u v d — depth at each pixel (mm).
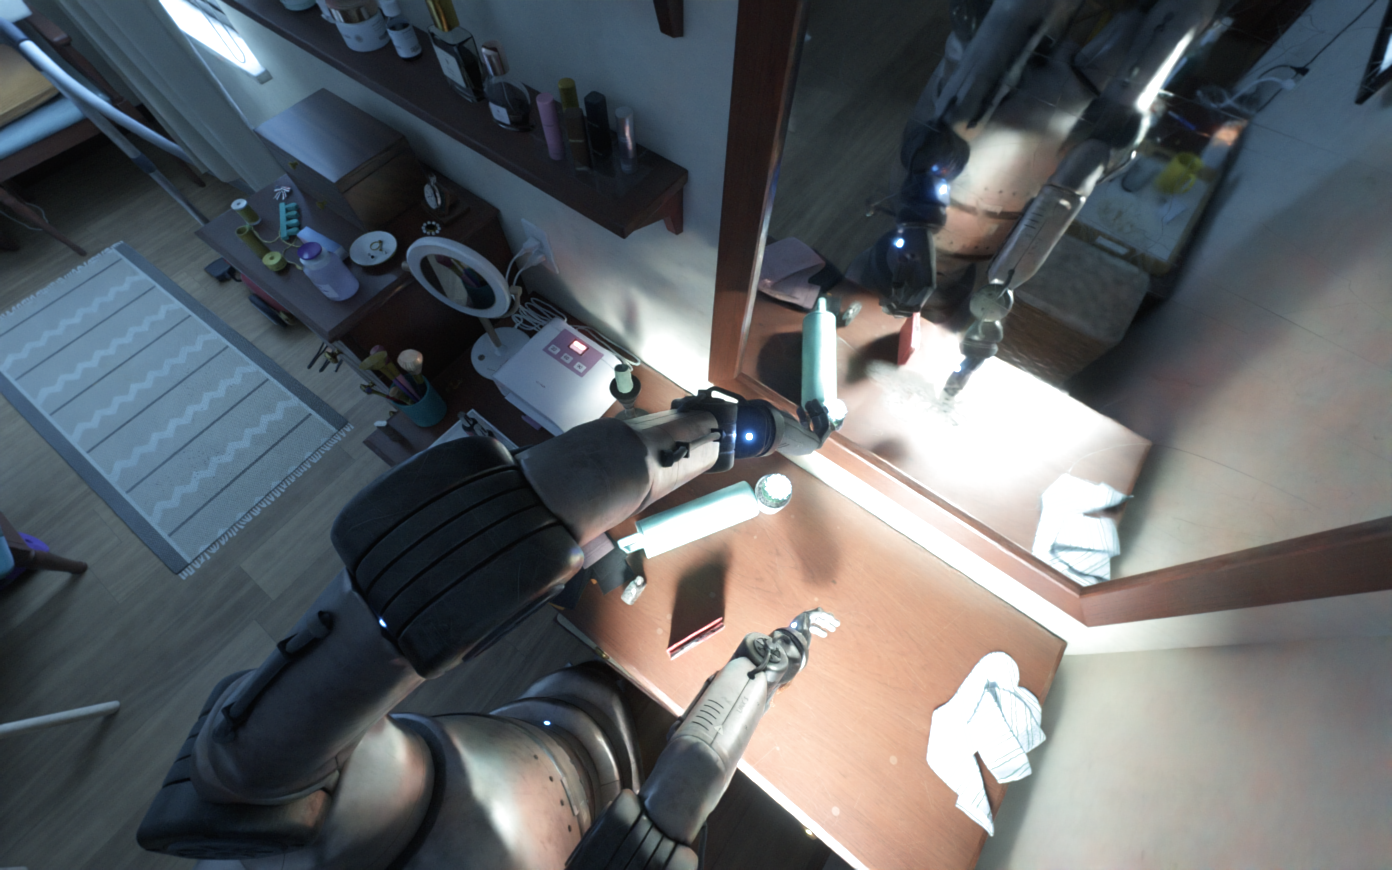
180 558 1752
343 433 1956
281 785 328
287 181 1112
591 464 306
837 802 846
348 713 283
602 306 1134
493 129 702
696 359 1045
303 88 1272
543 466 288
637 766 1296
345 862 443
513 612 236
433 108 720
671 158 677
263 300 2045
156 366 2073
